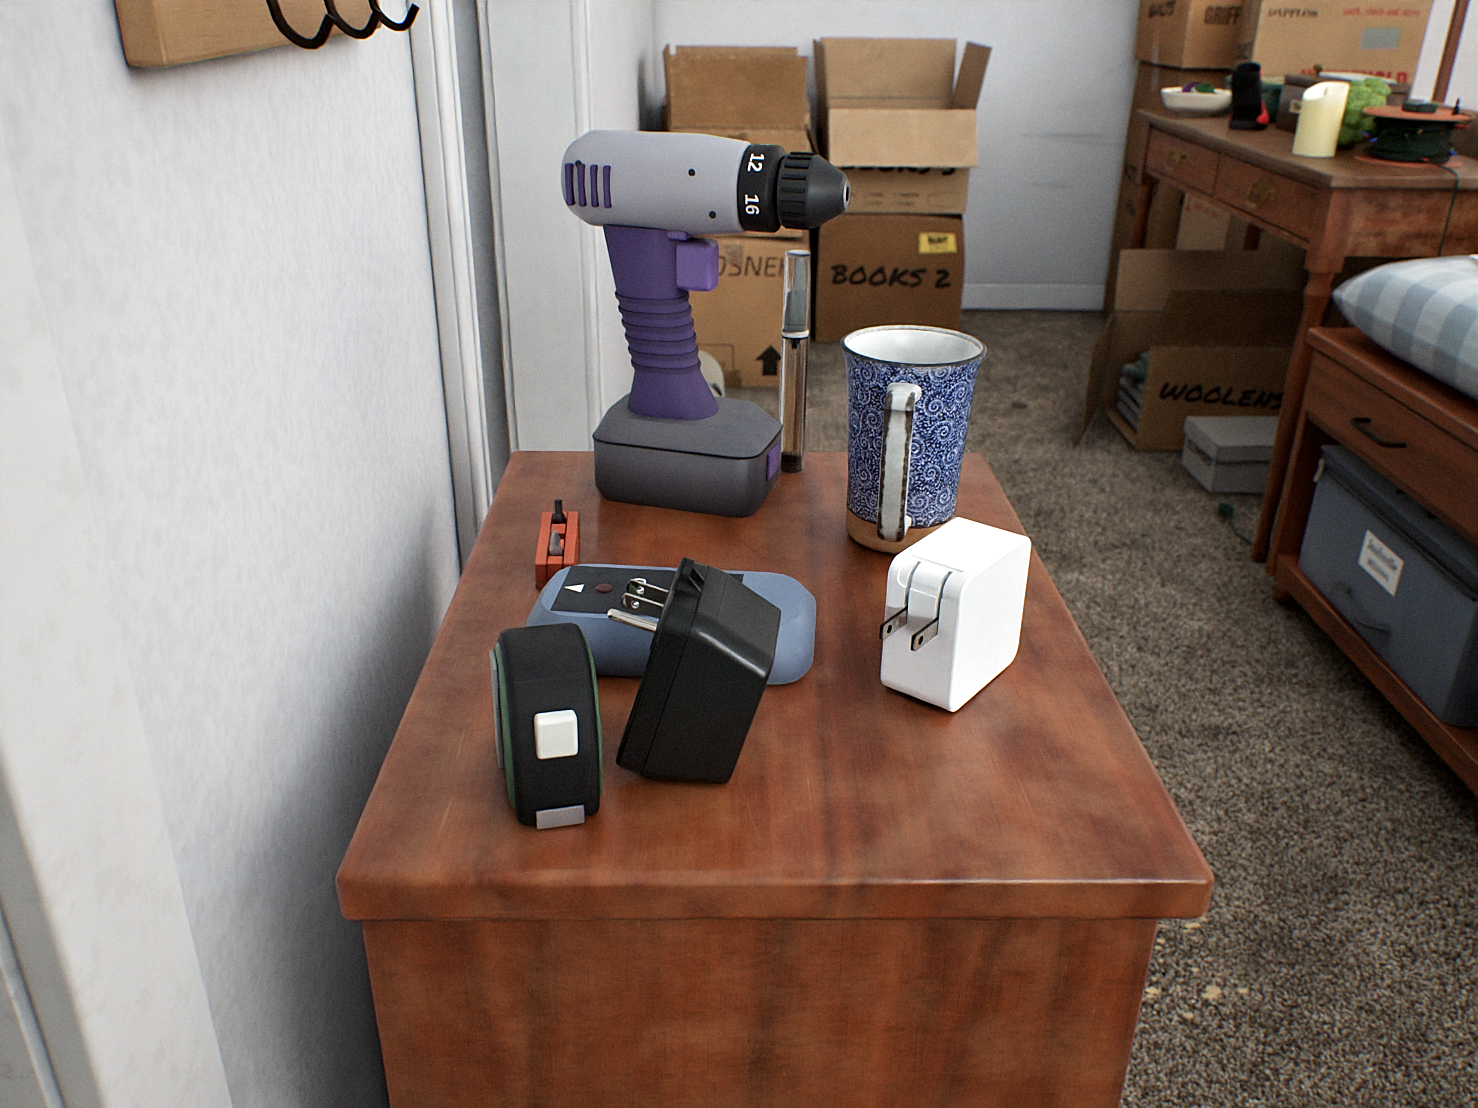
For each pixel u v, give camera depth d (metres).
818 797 0.513
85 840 0.359
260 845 0.542
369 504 0.711
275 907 0.561
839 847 0.484
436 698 0.578
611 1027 0.516
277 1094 0.564
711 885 0.469
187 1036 0.429
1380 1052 1.360
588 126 1.755
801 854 0.479
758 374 3.454
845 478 0.834
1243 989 1.435
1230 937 1.526
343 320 0.660
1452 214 2.184
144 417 0.430
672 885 0.469
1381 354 1.986
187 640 0.466
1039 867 0.474
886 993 0.511
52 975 0.352
